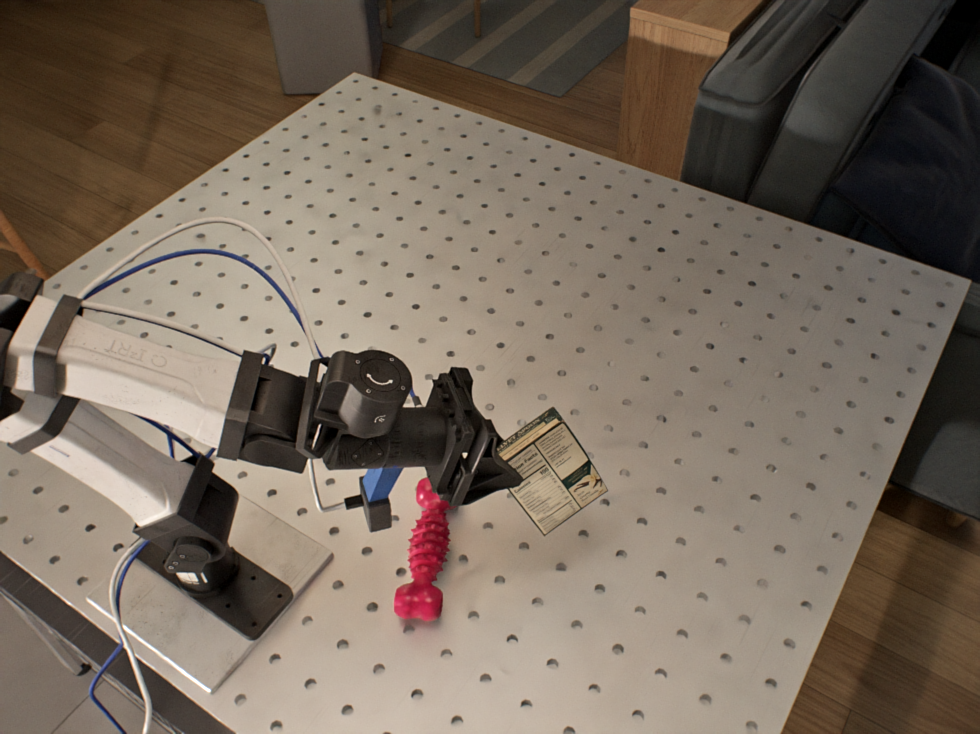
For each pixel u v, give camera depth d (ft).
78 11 12.428
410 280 4.382
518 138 5.242
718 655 3.009
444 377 2.722
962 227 5.514
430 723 2.871
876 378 3.865
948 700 5.451
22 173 9.663
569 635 3.071
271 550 3.296
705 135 5.735
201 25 12.029
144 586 3.203
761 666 2.978
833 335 4.053
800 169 5.526
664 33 6.298
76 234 8.888
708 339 4.053
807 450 3.602
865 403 3.767
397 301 4.278
